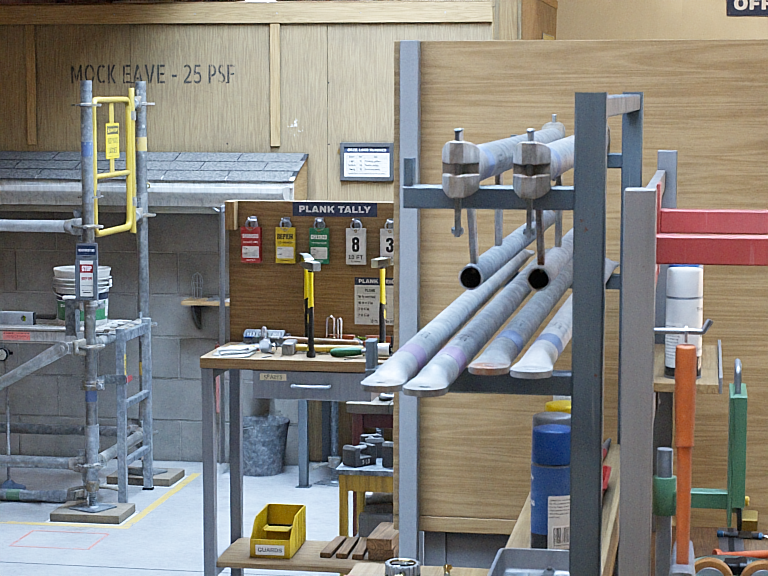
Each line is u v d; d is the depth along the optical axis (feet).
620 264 11.809
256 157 28.223
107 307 26.382
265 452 27.667
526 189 7.383
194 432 28.782
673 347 10.858
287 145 28.378
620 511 7.596
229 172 27.731
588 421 7.677
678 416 7.527
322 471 28.118
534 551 8.732
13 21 28.886
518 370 7.261
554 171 7.701
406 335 13.054
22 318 27.004
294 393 19.742
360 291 20.783
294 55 28.207
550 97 12.828
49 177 27.926
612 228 12.850
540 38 25.251
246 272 20.996
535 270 8.253
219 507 25.683
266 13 28.157
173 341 28.683
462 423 13.188
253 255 20.801
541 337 7.909
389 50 27.939
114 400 28.959
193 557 22.930
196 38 28.451
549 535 8.886
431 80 12.963
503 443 13.151
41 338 25.940
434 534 13.415
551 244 12.937
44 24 28.860
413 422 13.113
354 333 20.849
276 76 28.249
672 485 9.405
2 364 29.227
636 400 7.534
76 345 24.652
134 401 25.939
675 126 12.698
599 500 7.710
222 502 25.995
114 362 28.891
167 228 28.503
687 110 12.672
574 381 7.670
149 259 28.609
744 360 12.786
